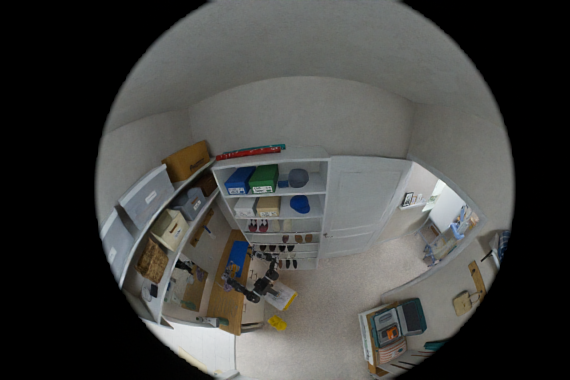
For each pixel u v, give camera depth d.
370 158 1.005
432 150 0.698
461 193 0.388
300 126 0.947
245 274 1.077
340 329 0.901
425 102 0.564
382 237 2.110
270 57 0.351
